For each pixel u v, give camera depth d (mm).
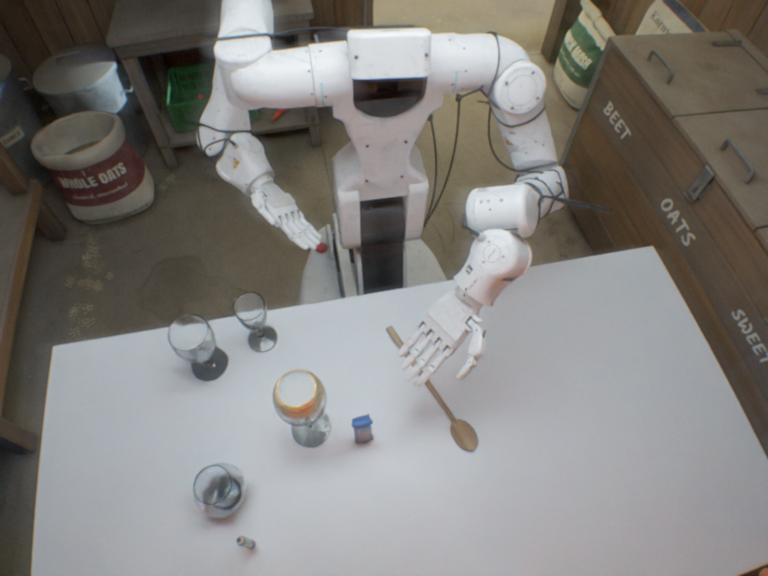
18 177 1852
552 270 1229
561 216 2289
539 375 1080
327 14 2419
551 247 2193
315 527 911
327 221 2250
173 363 1082
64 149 2065
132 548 879
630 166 1730
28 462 1652
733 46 1689
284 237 2199
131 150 2089
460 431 1001
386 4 3269
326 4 2373
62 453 968
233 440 995
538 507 934
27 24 2092
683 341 1127
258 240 2189
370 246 1238
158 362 1082
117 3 1954
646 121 1599
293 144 2515
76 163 1885
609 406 1043
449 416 1018
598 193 1964
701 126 1430
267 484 951
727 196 1319
